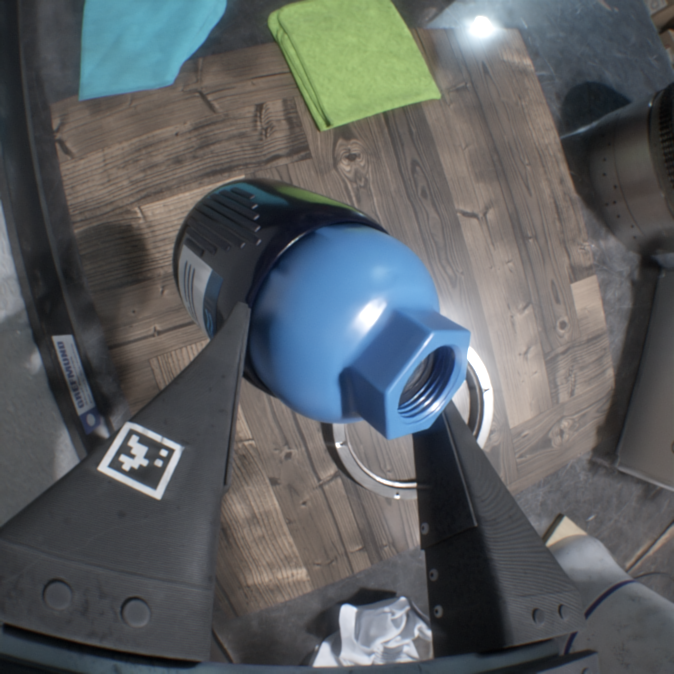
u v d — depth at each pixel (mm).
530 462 517
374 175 439
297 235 123
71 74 349
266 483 430
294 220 126
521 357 501
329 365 114
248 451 423
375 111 422
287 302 114
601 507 568
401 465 468
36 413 272
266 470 429
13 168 297
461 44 457
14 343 267
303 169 419
